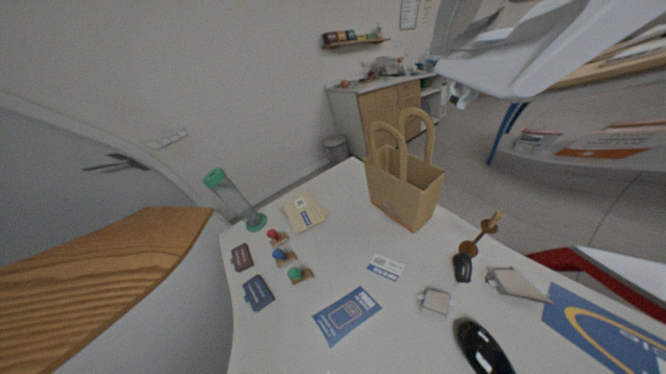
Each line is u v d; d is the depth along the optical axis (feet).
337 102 5.195
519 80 0.505
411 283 1.163
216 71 3.223
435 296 0.961
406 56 6.205
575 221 3.140
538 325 0.856
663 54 2.628
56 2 2.431
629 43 3.248
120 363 1.407
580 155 3.605
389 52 5.665
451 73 0.813
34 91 2.588
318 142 6.218
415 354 0.827
